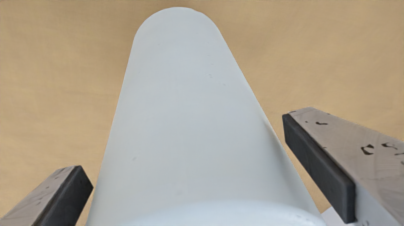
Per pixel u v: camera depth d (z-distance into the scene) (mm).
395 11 240
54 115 271
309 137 60
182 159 57
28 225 59
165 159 59
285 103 310
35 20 199
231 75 99
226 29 227
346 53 267
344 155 51
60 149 311
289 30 238
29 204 67
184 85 84
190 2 206
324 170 52
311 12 228
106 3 197
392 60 284
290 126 68
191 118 69
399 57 283
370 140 53
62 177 75
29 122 273
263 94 293
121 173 62
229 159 57
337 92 309
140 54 122
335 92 308
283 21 230
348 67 282
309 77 284
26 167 326
